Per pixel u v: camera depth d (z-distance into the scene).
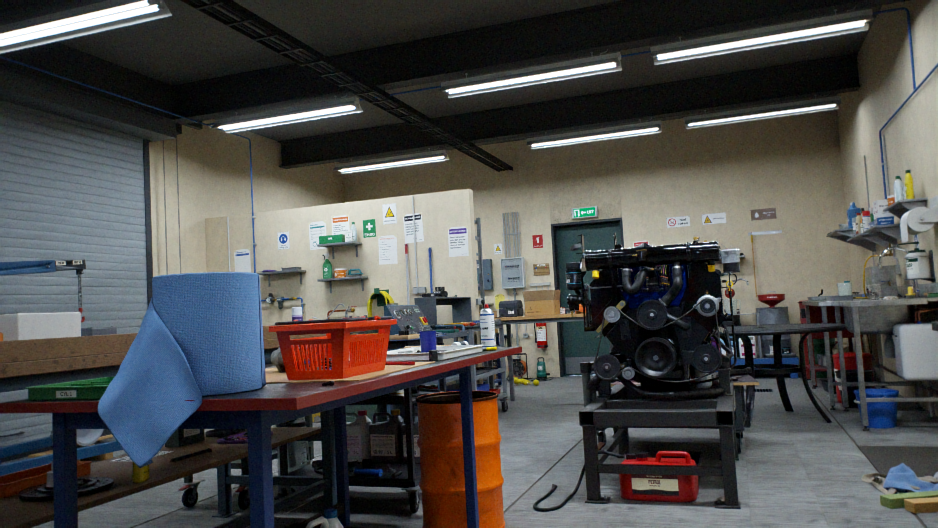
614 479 4.126
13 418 6.007
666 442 5.129
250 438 1.738
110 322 6.991
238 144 9.164
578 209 10.280
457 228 7.420
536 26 6.280
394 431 4.054
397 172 11.325
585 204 10.321
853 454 4.456
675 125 9.953
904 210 5.937
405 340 3.639
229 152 8.986
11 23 4.849
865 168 7.616
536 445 5.273
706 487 3.848
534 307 7.182
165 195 7.912
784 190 9.463
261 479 1.724
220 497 3.812
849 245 9.087
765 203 9.533
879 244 6.856
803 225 9.372
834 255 9.239
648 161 10.053
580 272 4.235
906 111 5.830
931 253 5.401
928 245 5.482
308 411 1.929
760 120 9.594
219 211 8.728
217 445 3.304
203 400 1.727
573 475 4.276
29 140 6.329
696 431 5.498
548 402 7.637
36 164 6.373
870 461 4.233
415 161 9.401
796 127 9.446
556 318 7.086
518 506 3.668
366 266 7.749
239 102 7.278
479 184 10.865
